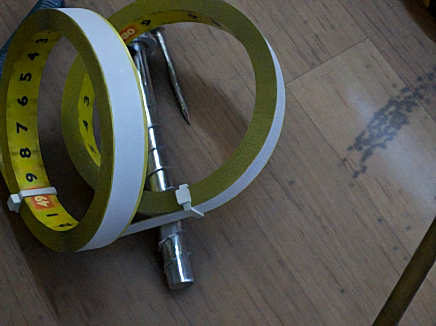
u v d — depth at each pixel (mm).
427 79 398
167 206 349
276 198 378
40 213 355
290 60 403
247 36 355
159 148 375
